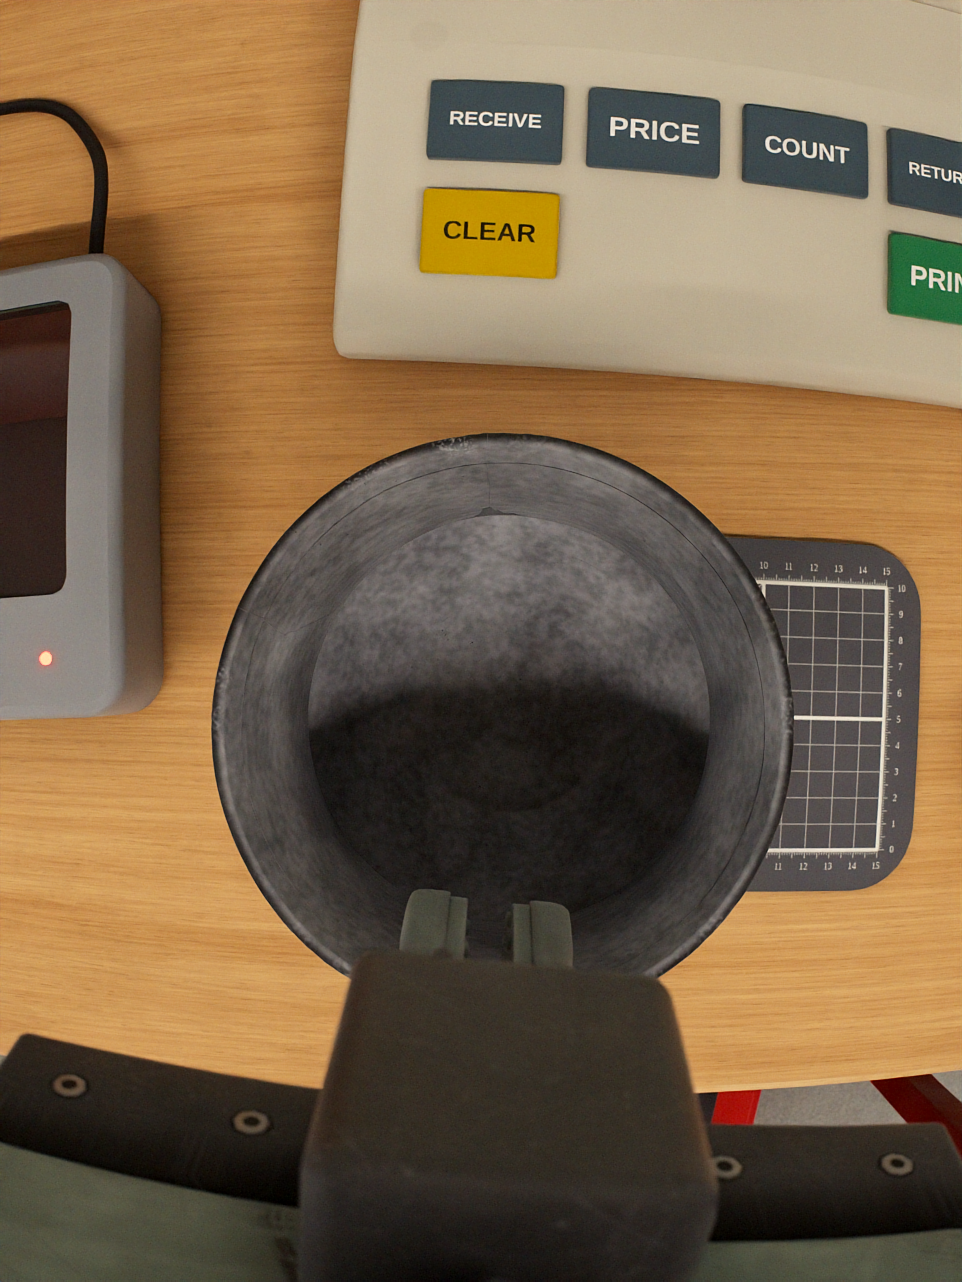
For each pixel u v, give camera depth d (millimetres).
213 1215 91
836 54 367
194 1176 97
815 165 371
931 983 405
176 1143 101
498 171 382
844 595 407
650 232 384
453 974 101
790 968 407
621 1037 93
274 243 419
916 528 409
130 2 424
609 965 285
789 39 368
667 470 413
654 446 413
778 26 368
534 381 415
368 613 385
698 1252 74
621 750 394
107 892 416
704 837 299
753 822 280
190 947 414
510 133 375
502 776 399
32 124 424
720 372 396
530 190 382
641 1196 73
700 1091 408
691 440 412
